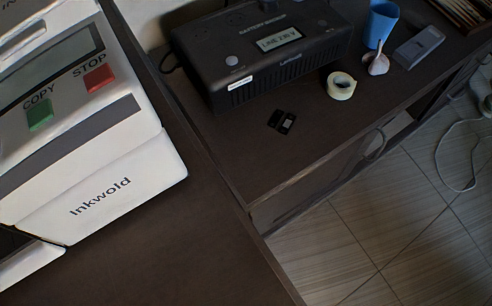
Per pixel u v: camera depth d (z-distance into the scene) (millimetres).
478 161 1019
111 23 362
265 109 521
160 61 580
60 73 140
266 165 475
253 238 234
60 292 217
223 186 256
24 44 135
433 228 925
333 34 477
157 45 630
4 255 181
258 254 225
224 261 225
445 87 807
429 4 645
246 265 222
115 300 214
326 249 931
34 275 223
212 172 261
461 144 1058
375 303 840
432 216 944
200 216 241
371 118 501
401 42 584
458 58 561
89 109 130
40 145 125
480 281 818
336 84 537
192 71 475
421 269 869
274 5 496
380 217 961
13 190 133
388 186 1007
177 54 534
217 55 462
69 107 130
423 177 1011
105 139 150
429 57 562
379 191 1002
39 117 126
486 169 1000
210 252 228
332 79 519
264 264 222
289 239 955
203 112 526
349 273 891
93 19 159
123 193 205
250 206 452
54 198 166
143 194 223
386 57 517
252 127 506
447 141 1068
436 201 966
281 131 497
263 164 476
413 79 536
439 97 854
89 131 138
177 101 546
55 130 126
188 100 540
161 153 193
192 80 523
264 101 528
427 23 614
